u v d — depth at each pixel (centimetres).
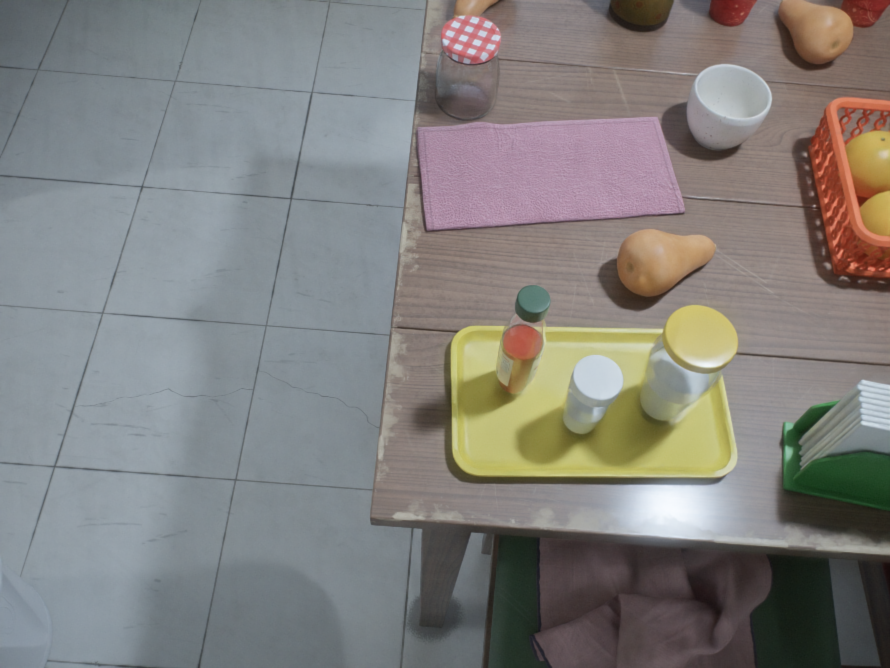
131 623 140.3
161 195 185.2
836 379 84.7
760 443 80.7
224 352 166.7
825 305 89.1
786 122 102.3
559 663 96.2
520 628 98.7
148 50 207.3
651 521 76.2
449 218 91.4
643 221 93.4
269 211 184.6
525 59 105.3
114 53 206.1
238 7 216.8
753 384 83.8
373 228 183.9
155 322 169.2
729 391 83.3
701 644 94.1
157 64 205.1
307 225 183.3
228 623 141.2
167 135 193.9
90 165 188.3
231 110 198.9
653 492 77.6
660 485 78.0
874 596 110.2
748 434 81.1
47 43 206.6
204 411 160.1
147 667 137.1
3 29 208.1
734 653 98.3
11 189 183.8
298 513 151.2
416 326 85.1
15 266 174.0
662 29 109.5
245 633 140.5
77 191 184.5
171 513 150.0
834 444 72.3
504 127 98.3
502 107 100.9
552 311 86.8
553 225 92.4
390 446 78.4
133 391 161.4
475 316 86.0
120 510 149.7
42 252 176.1
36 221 179.9
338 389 164.0
